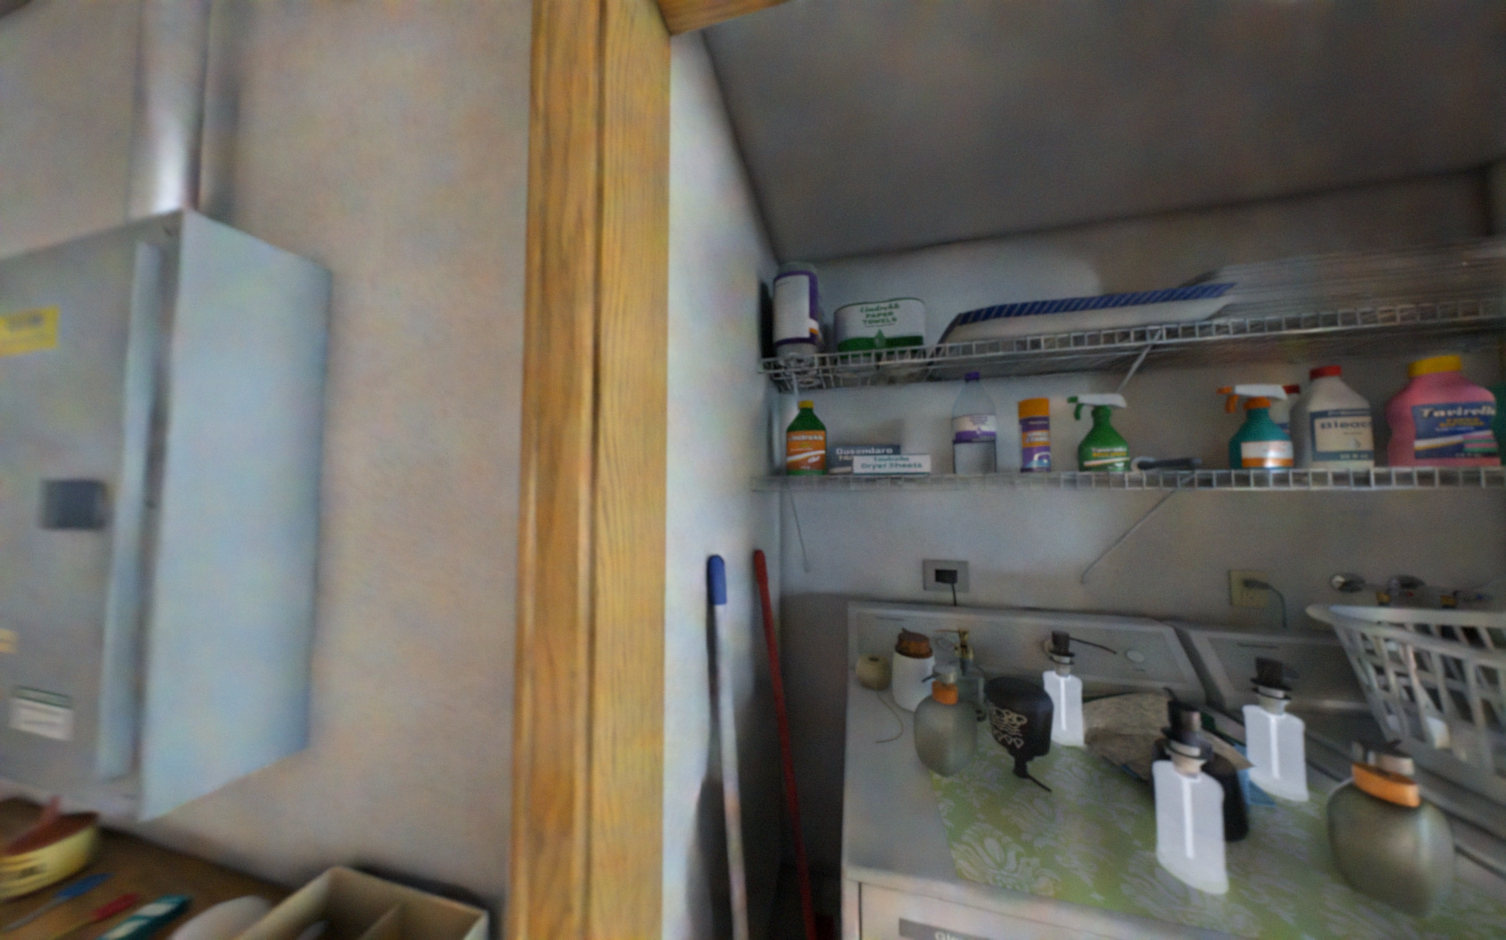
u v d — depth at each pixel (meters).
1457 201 0.885
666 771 0.468
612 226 0.342
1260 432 0.735
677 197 0.517
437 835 0.342
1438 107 0.739
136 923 0.336
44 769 0.326
